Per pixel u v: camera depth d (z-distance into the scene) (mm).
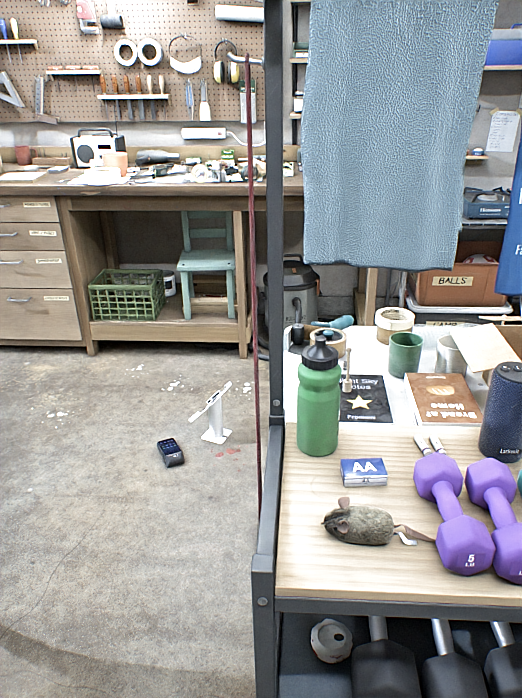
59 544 1869
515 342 1310
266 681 832
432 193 756
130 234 3339
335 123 734
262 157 2996
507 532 732
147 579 1740
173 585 1719
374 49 685
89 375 2858
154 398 2658
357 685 884
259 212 3228
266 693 846
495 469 831
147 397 2667
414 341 1373
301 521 839
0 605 1664
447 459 862
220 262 2850
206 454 2281
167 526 1935
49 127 3079
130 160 3090
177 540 1878
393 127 728
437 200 767
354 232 790
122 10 2754
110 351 3087
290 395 1297
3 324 2958
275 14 732
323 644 1013
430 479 837
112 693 1430
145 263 3419
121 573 1761
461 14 662
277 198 845
